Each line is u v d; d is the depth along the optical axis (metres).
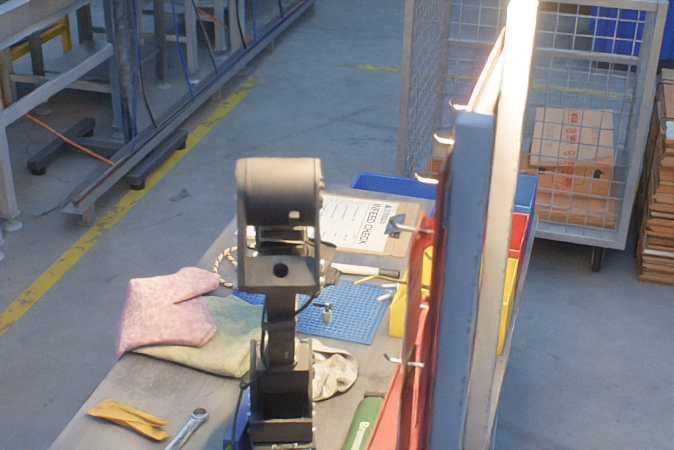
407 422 1.035
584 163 3.508
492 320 1.319
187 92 4.631
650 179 3.540
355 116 4.784
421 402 0.940
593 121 3.746
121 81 4.070
